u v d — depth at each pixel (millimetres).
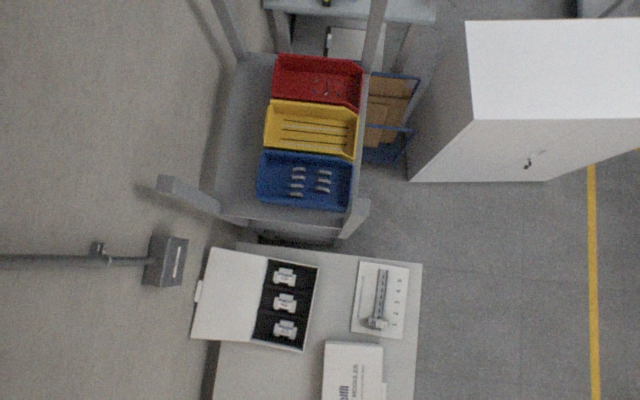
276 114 1091
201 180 1143
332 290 1371
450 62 1546
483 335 2194
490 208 2332
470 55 1357
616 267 2263
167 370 1042
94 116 609
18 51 456
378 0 802
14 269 487
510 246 2288
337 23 2350
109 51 628
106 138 647
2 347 485
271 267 1374
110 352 739
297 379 1315
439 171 2083
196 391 1332
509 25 1379
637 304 2224
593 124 1370
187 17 909
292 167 1061
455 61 1487
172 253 869
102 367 717
